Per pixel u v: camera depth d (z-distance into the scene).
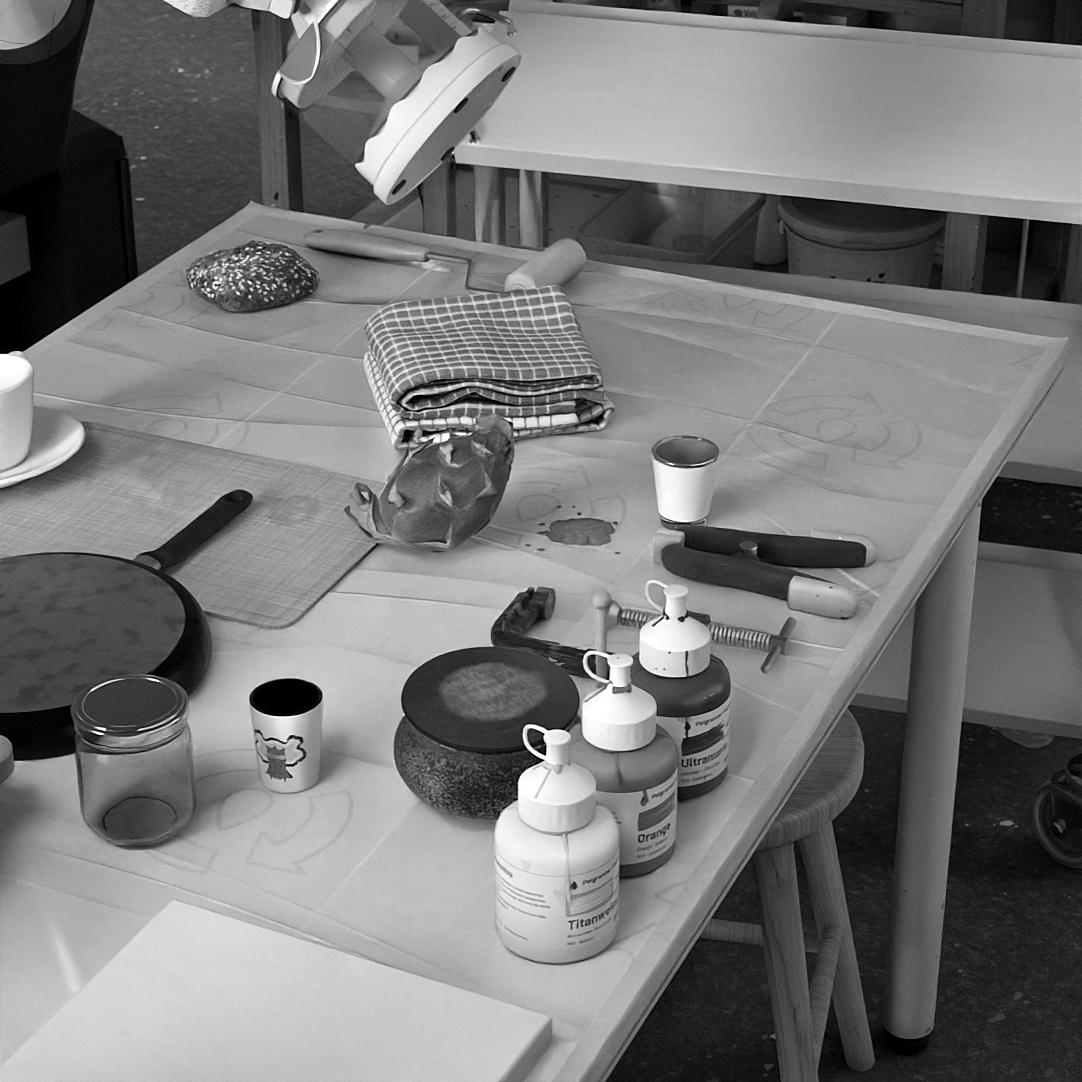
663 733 1.509
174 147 4.801
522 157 2.549
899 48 2.551
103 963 1.439
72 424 1.996
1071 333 2.627
